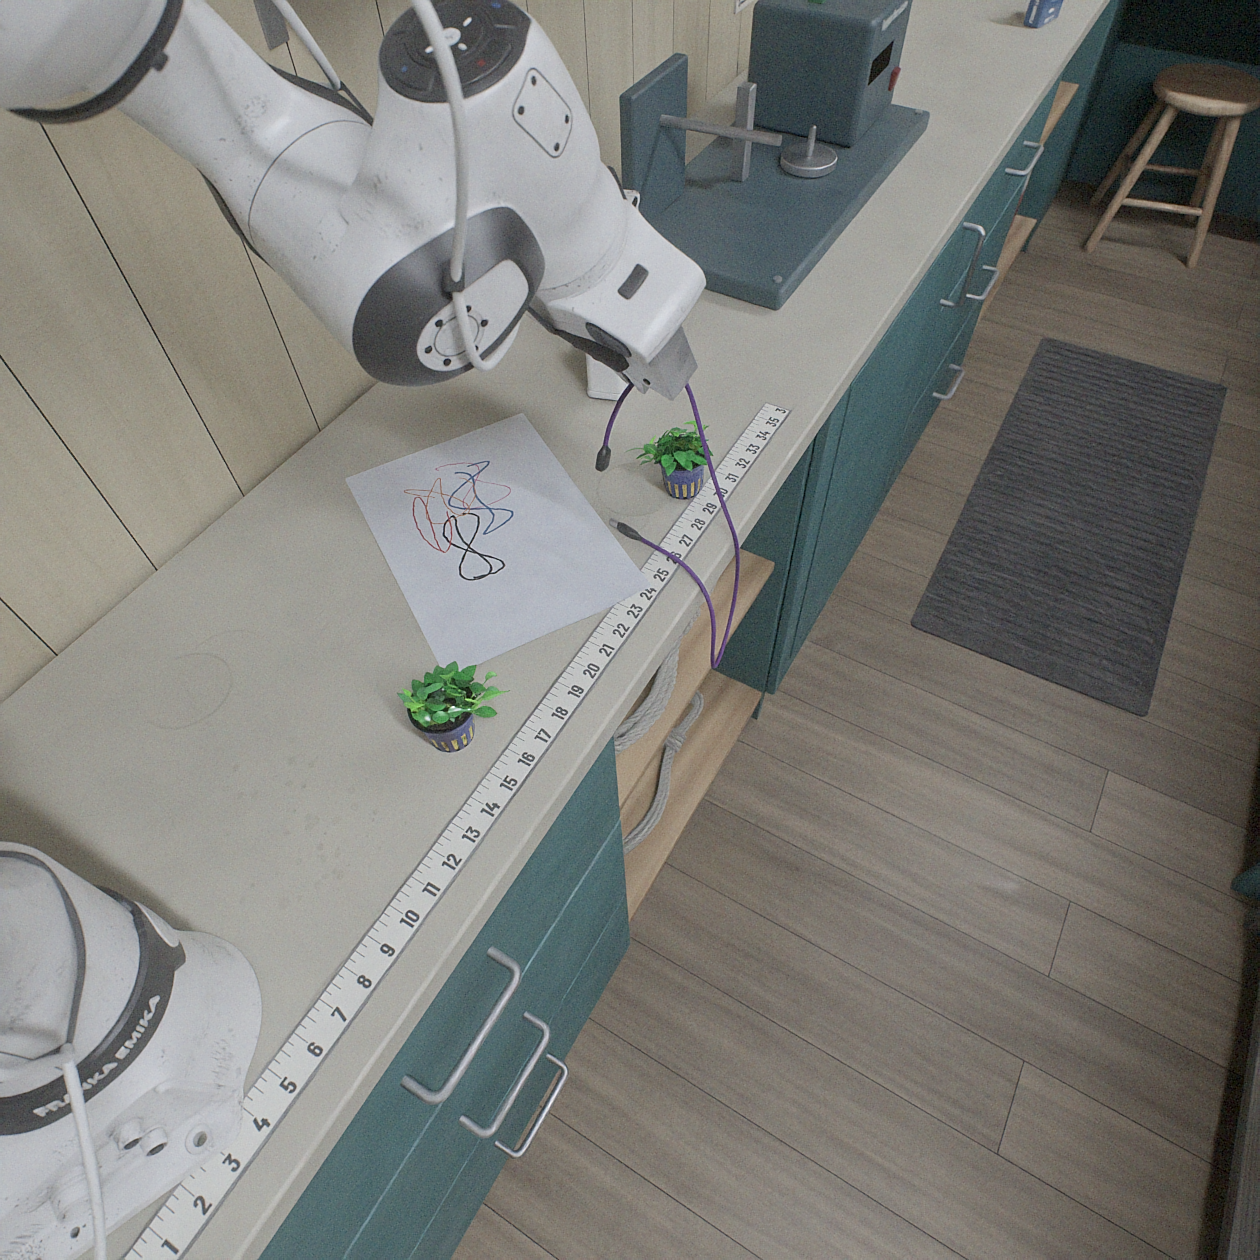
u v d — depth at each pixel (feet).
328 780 2.295
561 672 2.482
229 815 2.242
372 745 2.355
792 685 5.914
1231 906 4.946
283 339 2.885
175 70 1.240
